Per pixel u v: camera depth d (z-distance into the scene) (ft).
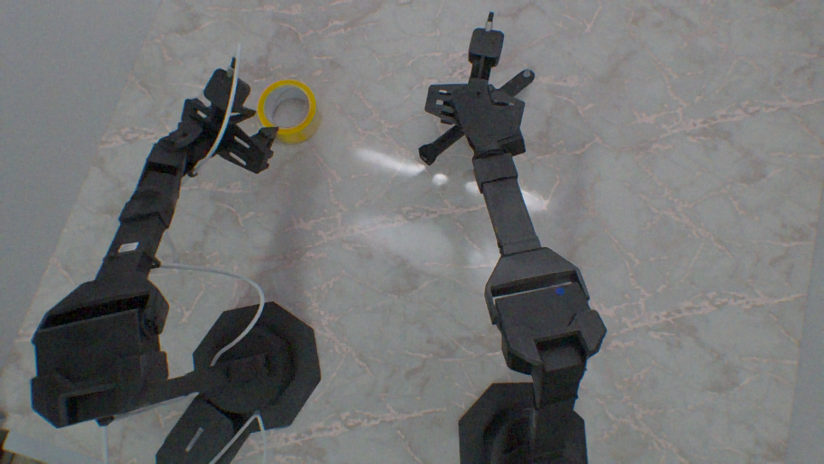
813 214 2.941
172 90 3.144
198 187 3.019
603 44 3.168
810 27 3.172
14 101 2.438
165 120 3.105
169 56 3.189
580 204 2.970
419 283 2.892
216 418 2.593
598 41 3.172
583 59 3.150
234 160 2.548
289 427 2.749
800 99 3.080
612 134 3.052
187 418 2.595
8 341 2.810
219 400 2.522
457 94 2.183
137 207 1.885
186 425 2.588
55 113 2.694
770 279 2.872
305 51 3.184
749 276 2.876
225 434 2.577
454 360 2.806
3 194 2.520
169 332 2.856
